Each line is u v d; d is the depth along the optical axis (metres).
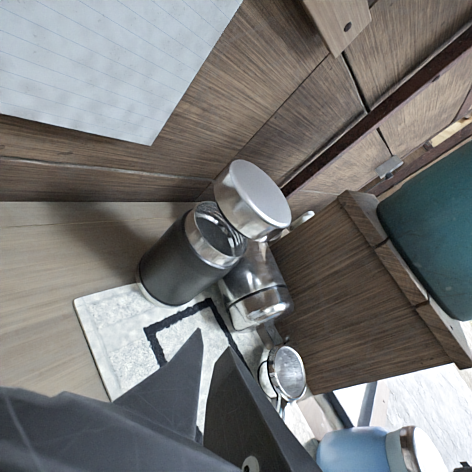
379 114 0.548
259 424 0.067
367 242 0.355
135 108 0.229
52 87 0.181
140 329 0.290
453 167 0.337
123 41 0.178
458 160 0.339
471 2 0.416
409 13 0.361
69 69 0.176
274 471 0.057
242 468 0.062
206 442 0.079
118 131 0.242
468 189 0.309
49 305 0.247
